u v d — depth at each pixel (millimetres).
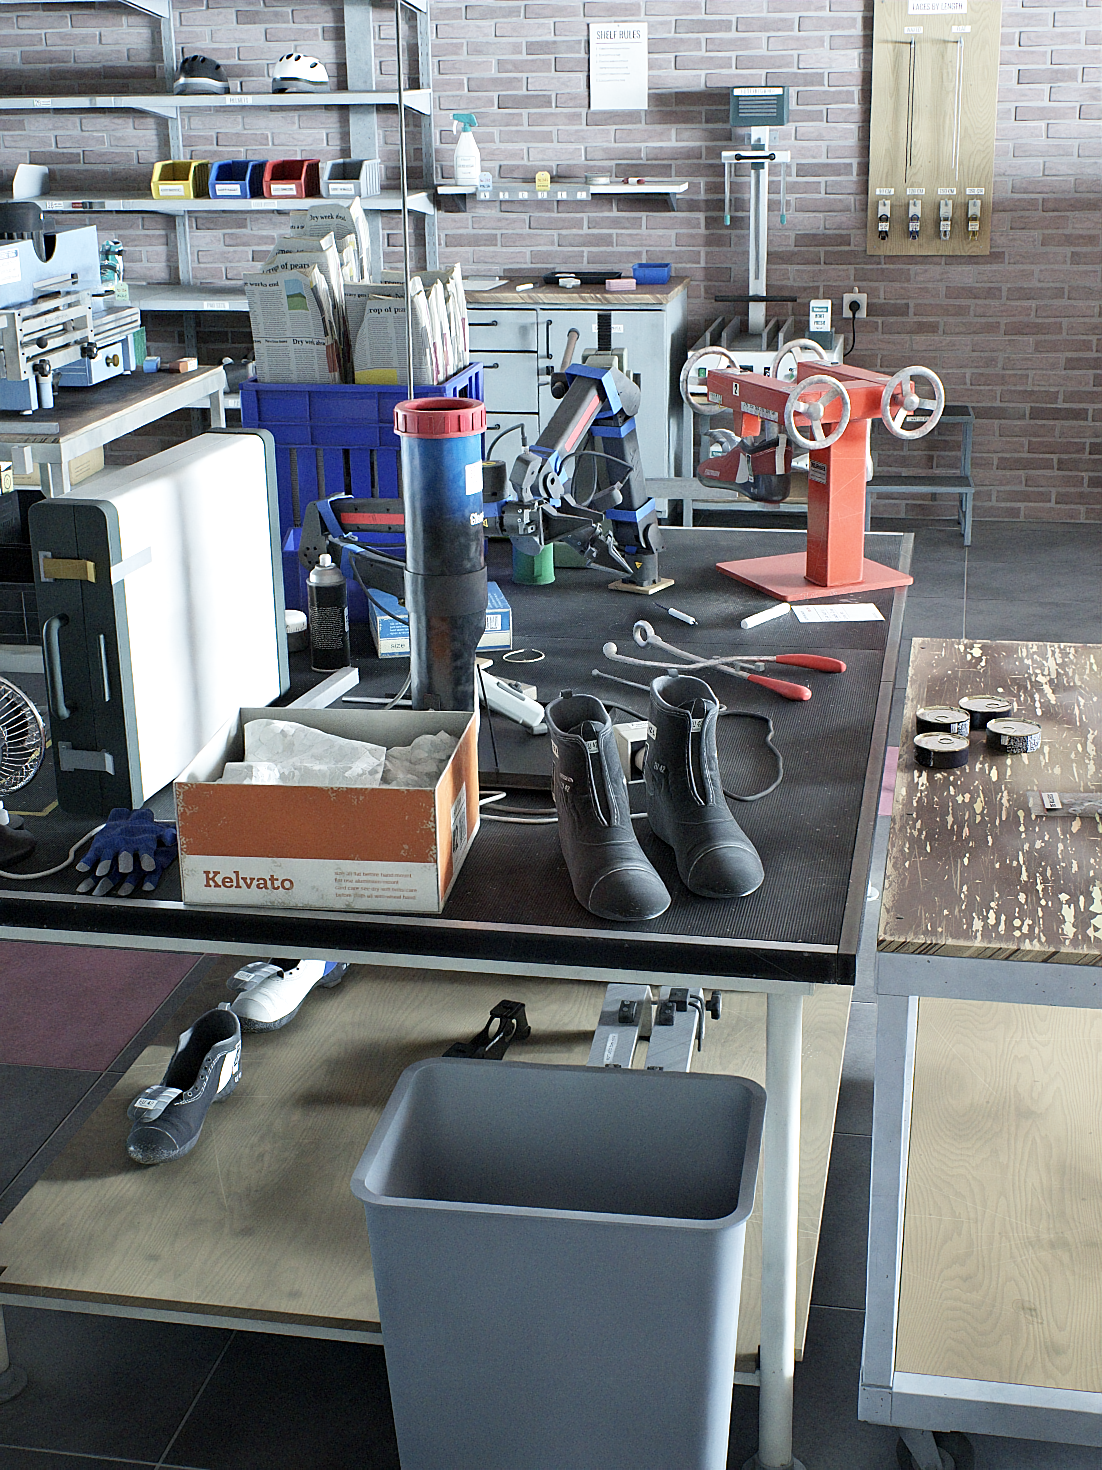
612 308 7169
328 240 3701
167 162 7566
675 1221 2063
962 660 3296
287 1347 2900
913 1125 3080
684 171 7493
